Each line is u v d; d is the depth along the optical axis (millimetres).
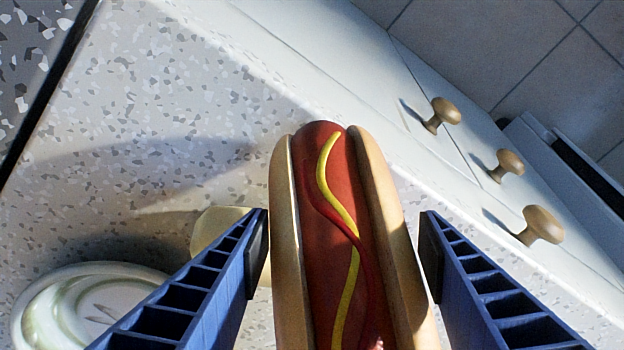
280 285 141
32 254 217
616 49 1067
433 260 133
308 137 162
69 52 186
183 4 178
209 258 125
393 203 152
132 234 213
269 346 252
